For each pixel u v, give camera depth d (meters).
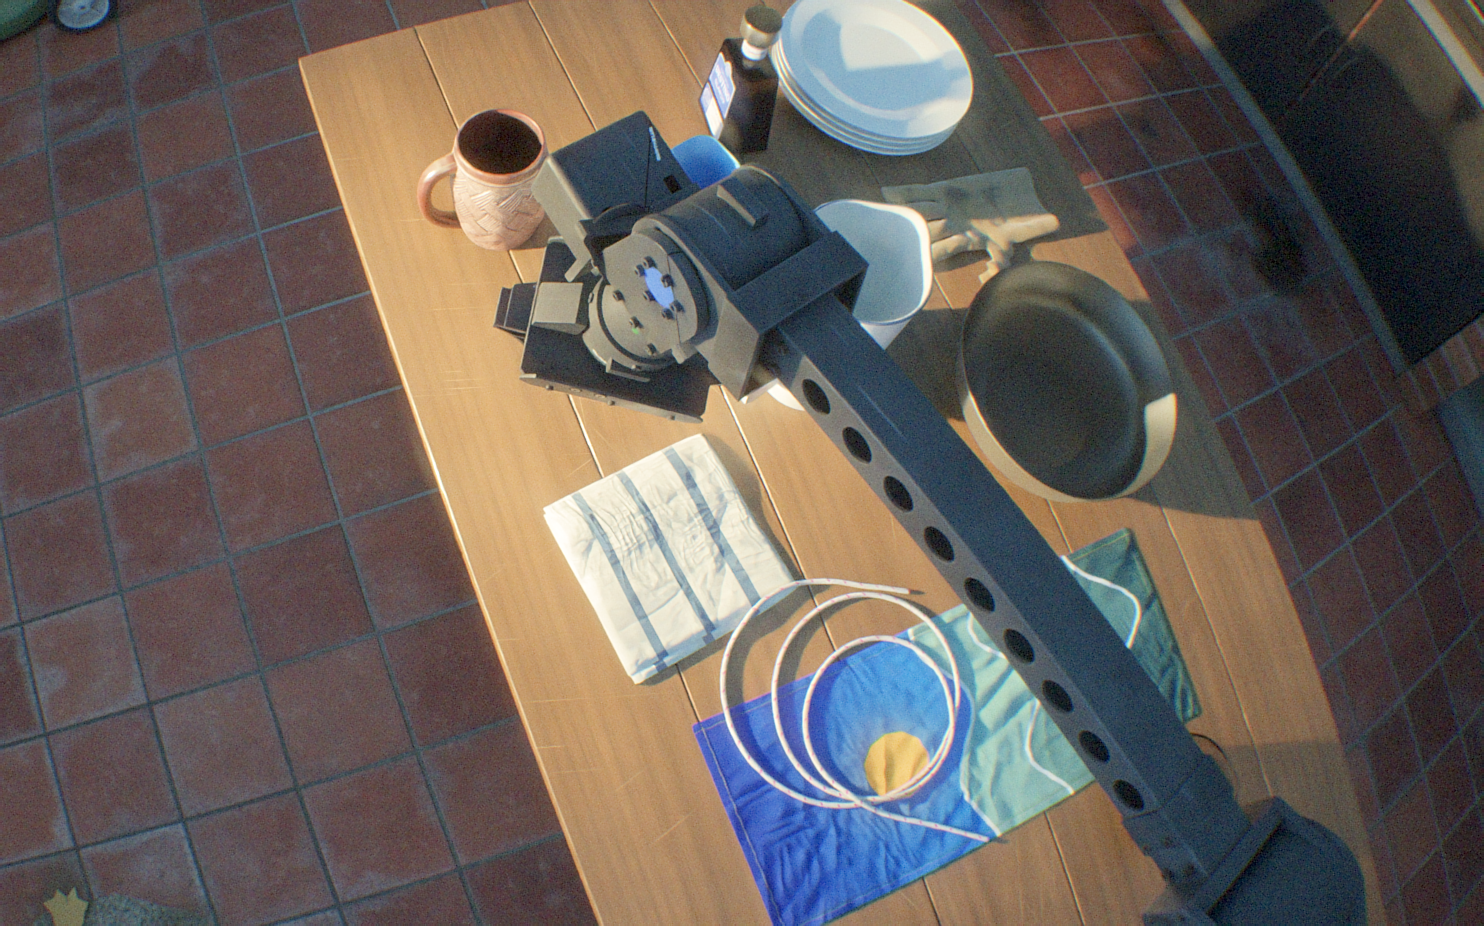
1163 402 0.921
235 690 1.603
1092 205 1.100
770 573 0.922
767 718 0.877
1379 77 1.656
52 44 2.105
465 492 0.948
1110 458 0.951
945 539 0.410
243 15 2.132
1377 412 1.862
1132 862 0.822
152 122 2.014
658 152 0.510
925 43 1.120
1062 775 0.856
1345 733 1.580
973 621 0.911
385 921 1.477
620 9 1.175
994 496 0.386
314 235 1.914
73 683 1.593
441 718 1.599
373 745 1.580
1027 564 0.372
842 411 0.412
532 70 1.133
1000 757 0.863
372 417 1.782
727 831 0.841
